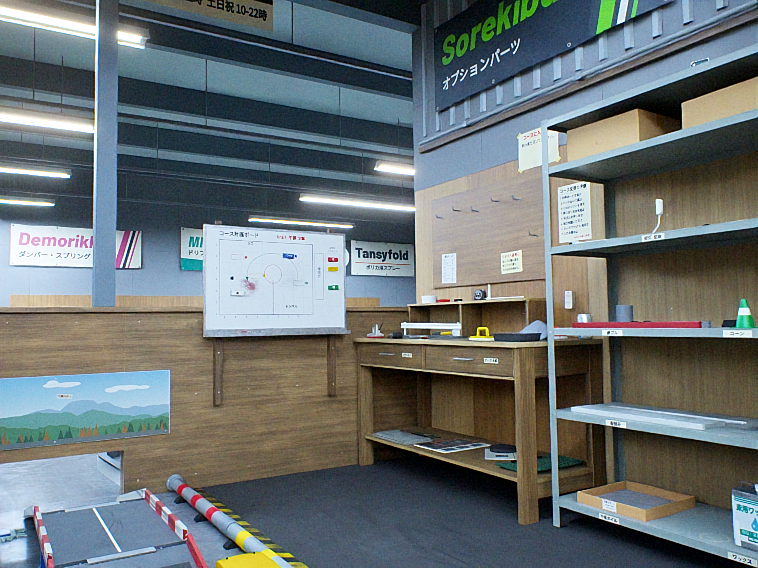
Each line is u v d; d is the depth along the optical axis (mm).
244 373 3707
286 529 2794
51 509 3153
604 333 2588
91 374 3274
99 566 1939
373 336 3963
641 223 2966
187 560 2018
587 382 3092
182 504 3206
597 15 3153
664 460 2842
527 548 2518
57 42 7099
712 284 2671
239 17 3800
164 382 3462
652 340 2905
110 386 3318
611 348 3064
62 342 3218
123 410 3344
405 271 16378
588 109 2681
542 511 2999
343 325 4005
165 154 11836
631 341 2999
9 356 3093
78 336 3258
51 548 2081
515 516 2929
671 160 2756
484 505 3110
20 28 6753
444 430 4155
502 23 3743
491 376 2998
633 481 2974
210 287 3575
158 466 3424
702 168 2718
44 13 4372
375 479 3655
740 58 2210
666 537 2336
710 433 2203
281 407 3814
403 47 7363
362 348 4024
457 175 4136
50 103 6680
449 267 4162
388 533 2721
